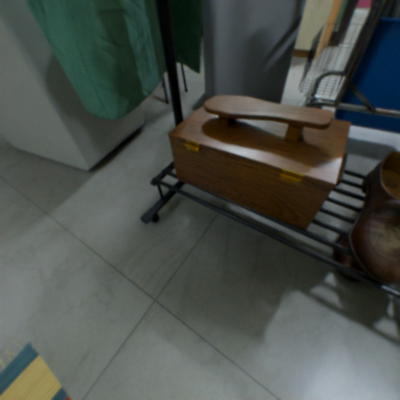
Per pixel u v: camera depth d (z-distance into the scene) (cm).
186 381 38.5
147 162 83.8
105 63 35.0
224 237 58.4
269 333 42.7
